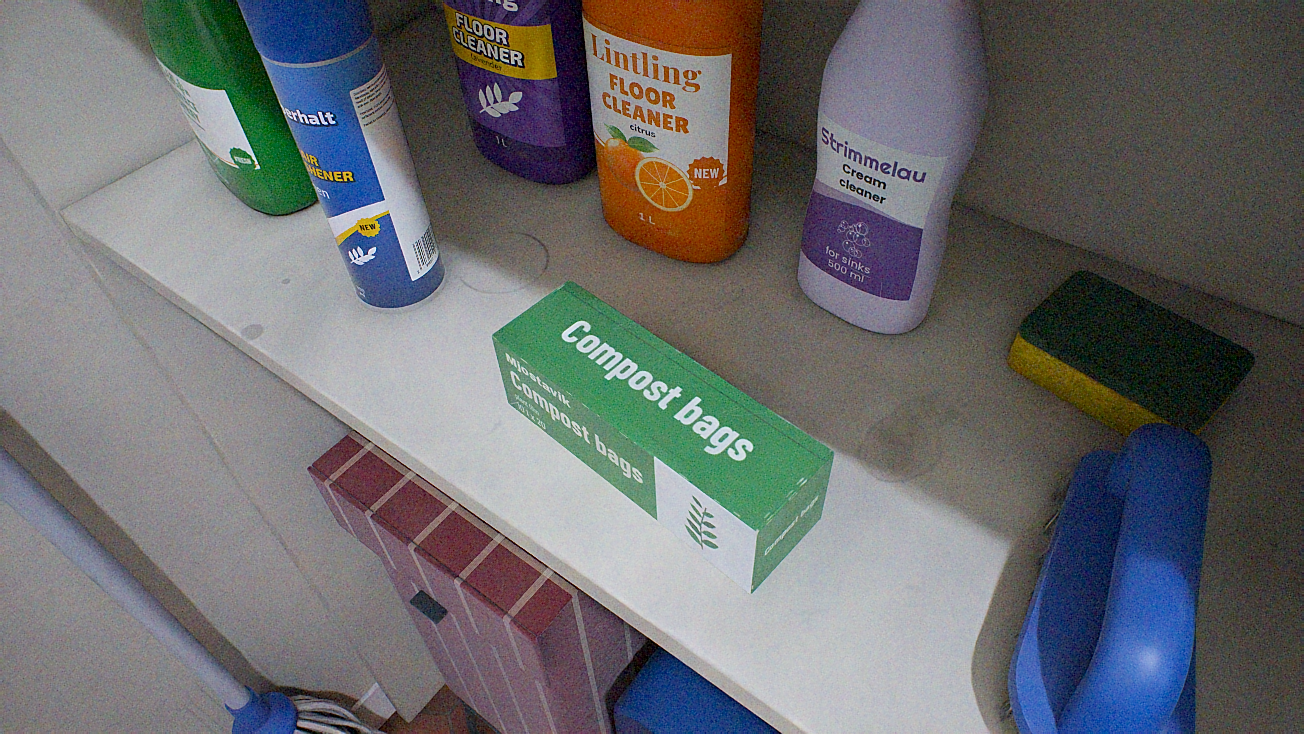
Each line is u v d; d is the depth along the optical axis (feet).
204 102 1.731
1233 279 1.641
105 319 2.326
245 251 1.865
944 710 1.176
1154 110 1.539
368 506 2.716
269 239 1.889
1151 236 1.684
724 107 1.500
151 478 2.666
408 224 1.602
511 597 2.491
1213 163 1.535
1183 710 1.053
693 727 2.643
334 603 3.468
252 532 3.114
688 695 2.707
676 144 1.569
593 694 3.061
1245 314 1.637
